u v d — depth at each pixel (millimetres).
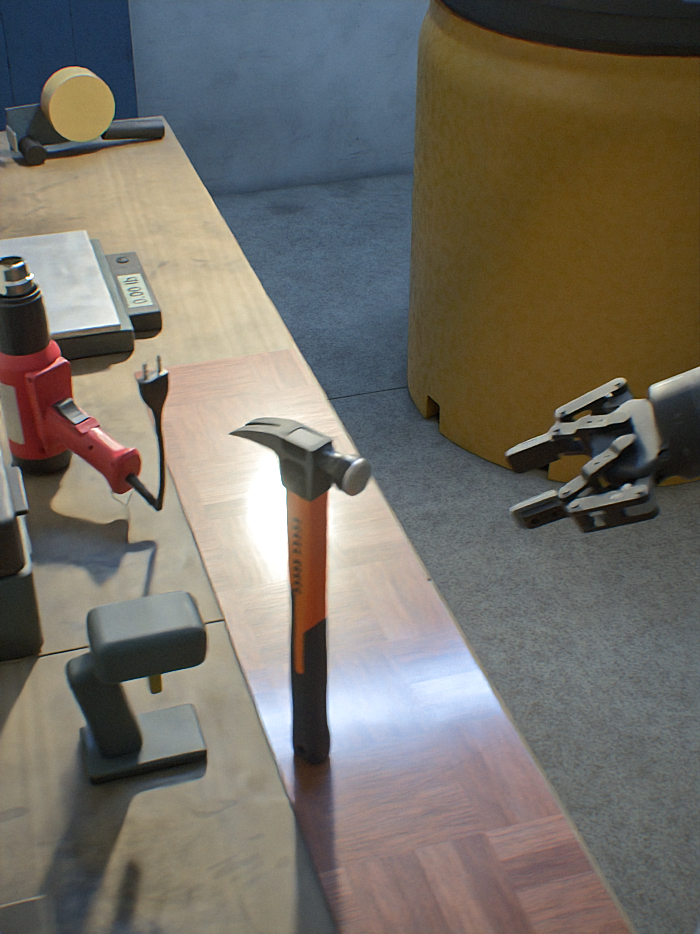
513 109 2777
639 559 2939
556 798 1196
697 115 2675
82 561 1469
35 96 4065
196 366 1808
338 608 1401
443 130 2967
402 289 3990
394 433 3348
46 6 3935
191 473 1602
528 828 1164
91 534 1509
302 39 4364
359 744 1243
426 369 3327
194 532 1507
